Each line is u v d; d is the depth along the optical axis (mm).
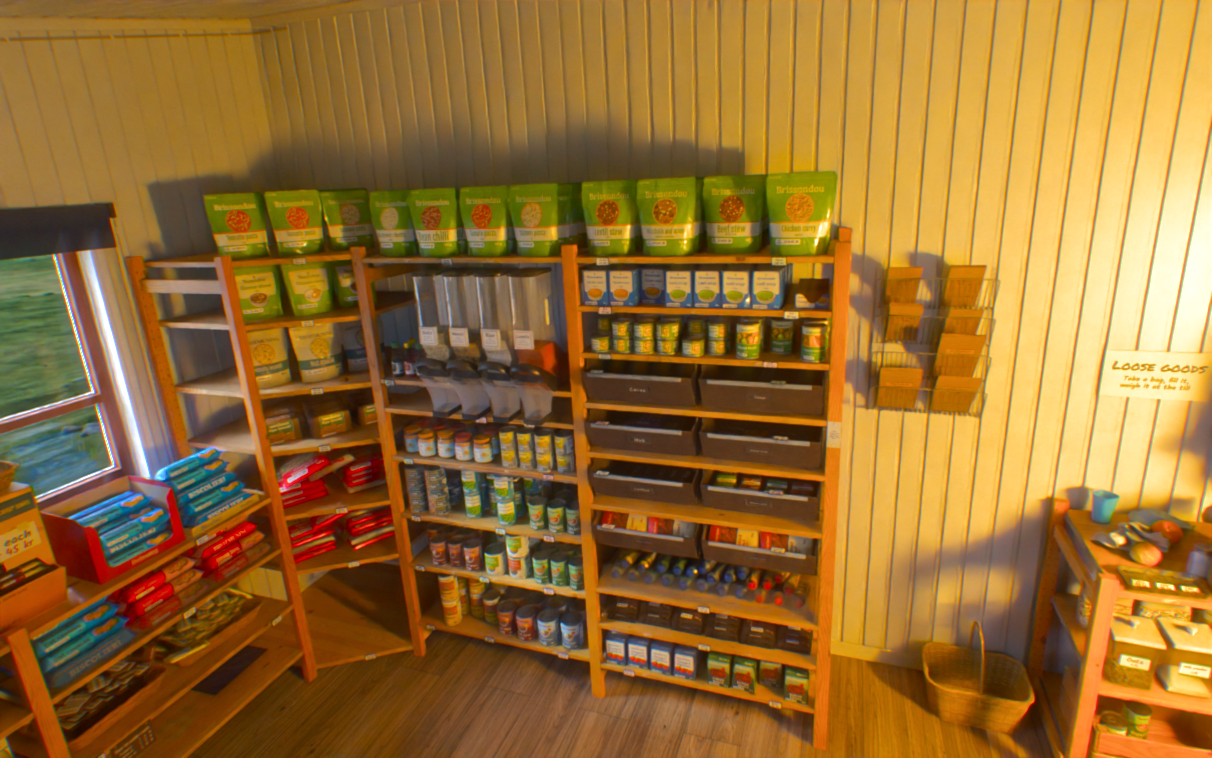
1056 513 2273
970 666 2523
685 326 2493
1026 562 2396
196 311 2674
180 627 2307
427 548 2825
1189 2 1829
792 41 2185
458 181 2735
